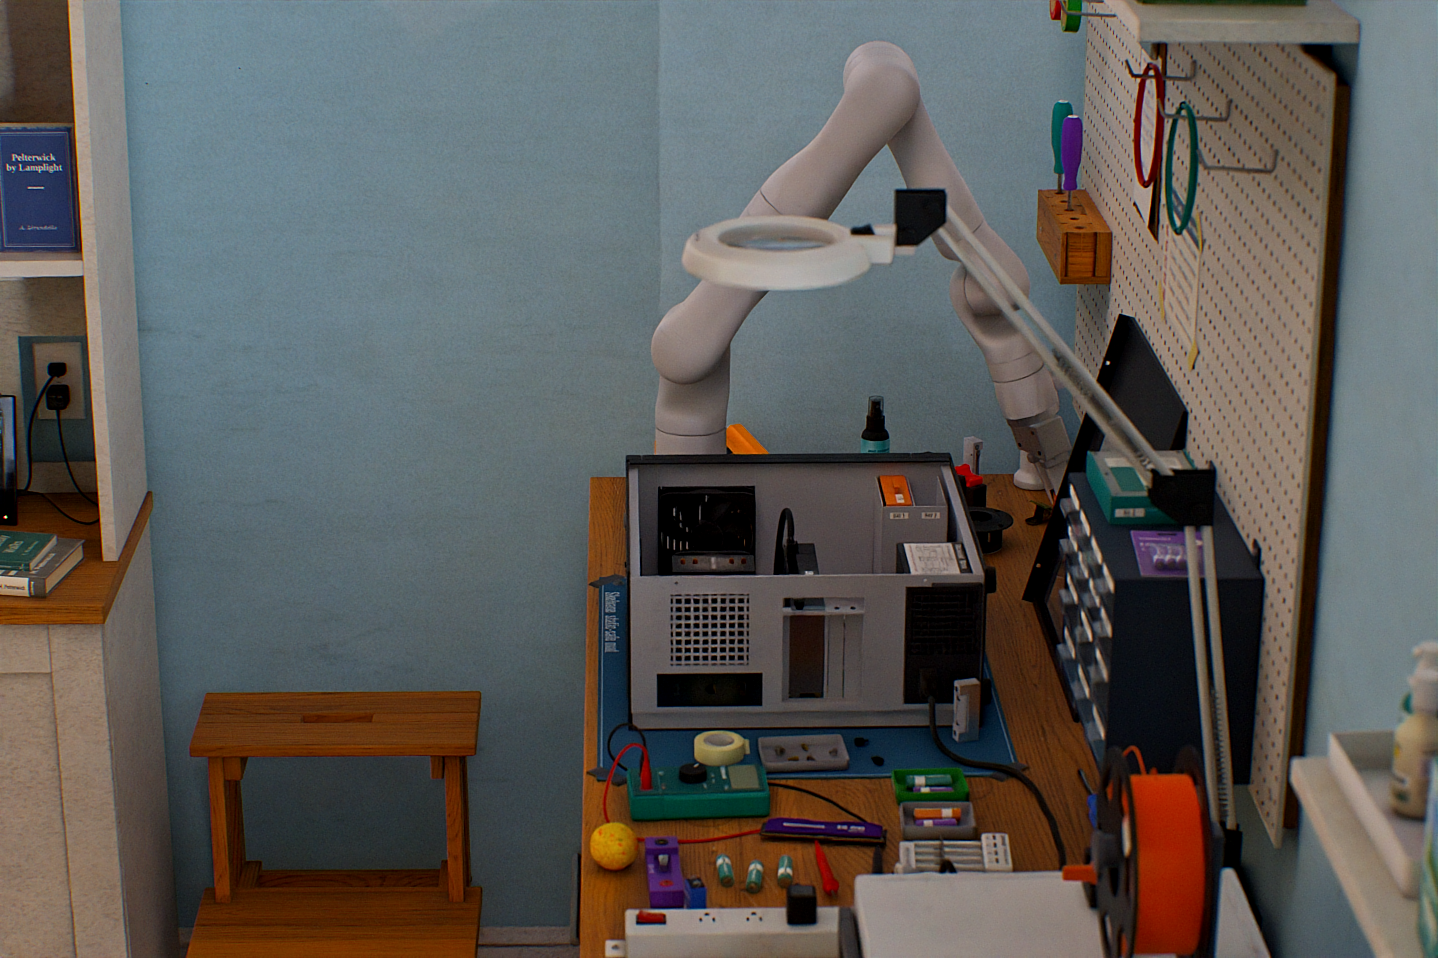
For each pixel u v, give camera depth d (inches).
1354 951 106.24
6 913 159.45
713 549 148.32
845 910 108.23
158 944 170.65
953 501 143.38
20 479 168.53
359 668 174.14
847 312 167.93
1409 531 98.69
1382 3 101.18
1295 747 114.45
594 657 144.73
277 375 168.06
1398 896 78.87
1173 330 136.19
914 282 167.47
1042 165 165.46
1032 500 165.83
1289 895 116.93
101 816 157.35
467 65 162.56
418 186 164.72
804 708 136.33
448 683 174.63
